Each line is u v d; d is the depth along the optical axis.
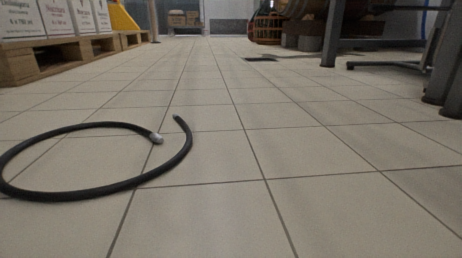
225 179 0.339
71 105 0.646
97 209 0.283
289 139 0.460
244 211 0.281
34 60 0.914
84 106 0.638
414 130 0.504
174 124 0.526
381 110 0.622
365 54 1.867
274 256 0.226
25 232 0.251
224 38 4.059
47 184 0.326
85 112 0.595
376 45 1.259
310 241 0.242
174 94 0.754
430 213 0.280
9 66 0.797
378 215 0.276
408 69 1.223
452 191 0.317
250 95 0.749
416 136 0.476
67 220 0.266
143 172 0.354
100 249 0.232
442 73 0.642
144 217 0.271
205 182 0.332
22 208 0.283
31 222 0.263
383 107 0.646
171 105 0.651
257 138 0.463
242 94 0.759
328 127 0.516
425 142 0.452
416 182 0.335
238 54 1.814
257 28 2.657
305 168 0.367
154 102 0.675
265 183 0.331
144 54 1.777
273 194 0.310
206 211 0.281
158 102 0.675
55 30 1.102
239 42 3.113
